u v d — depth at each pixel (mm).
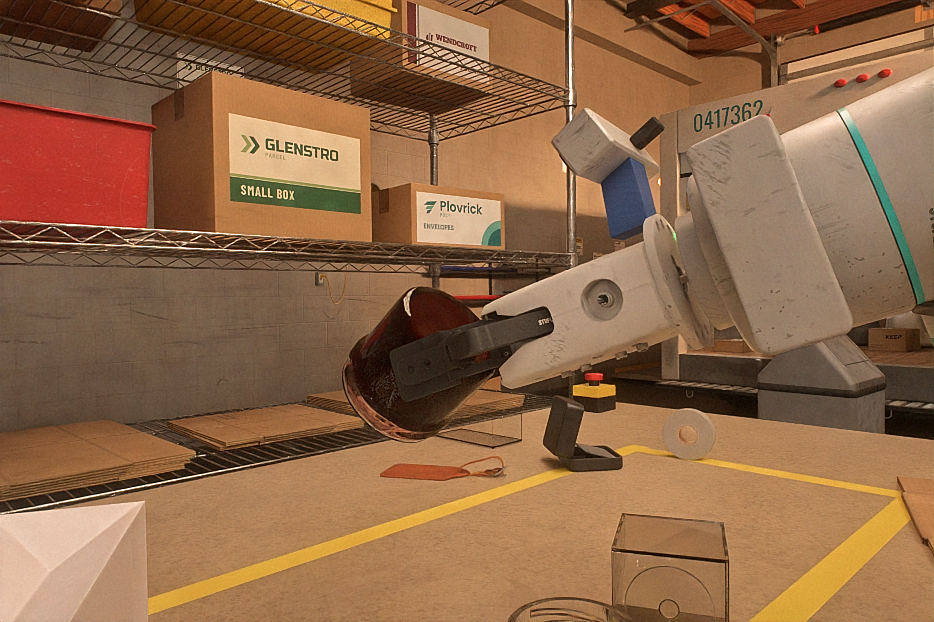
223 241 1225
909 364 3917
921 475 890
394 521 736
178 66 4331
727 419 1310
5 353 3689
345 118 1413
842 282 275
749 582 567
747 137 269
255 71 4707
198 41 1394
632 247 323
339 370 5208
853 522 712
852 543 652
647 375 7427
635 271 315
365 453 1063
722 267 291
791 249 262
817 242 257
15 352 3721
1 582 297
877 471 913
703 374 4710
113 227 984
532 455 1035
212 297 4501
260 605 537
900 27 7267
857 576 576
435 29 1658
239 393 4639
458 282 6094
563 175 7168
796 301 262
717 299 313
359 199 1440
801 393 2525
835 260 271
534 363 337
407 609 527
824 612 512
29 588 304
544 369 336
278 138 1298
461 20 1713
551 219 7029
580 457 999
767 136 265
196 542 680
